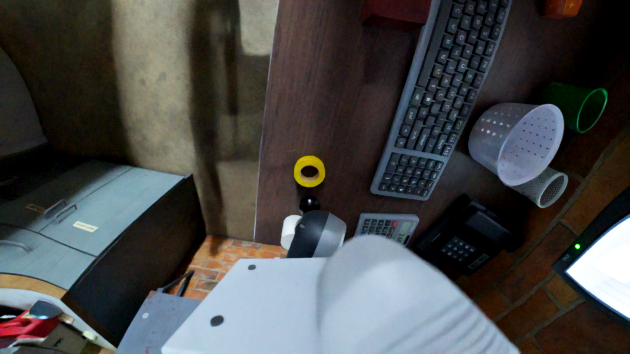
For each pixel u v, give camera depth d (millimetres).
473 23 219
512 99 293
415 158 323
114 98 900
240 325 72
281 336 67
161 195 886
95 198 736
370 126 314
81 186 764
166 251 976
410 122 292
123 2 677
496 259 456
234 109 977
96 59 786
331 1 226
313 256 162
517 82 278
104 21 702
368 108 299
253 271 122
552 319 278
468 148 336
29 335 399
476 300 480
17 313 442
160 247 915
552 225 338
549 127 256
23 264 384
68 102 872
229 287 101
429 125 294
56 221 545
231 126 1022
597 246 207
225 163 1134
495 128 268
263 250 1443
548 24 225
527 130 301
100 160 989
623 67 234
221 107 968
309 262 136
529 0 210
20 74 740
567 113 230
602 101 203
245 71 888
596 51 239
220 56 848
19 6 614
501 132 256
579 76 264
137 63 827
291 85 278
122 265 650
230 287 101
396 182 348
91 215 653
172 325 671
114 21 712
